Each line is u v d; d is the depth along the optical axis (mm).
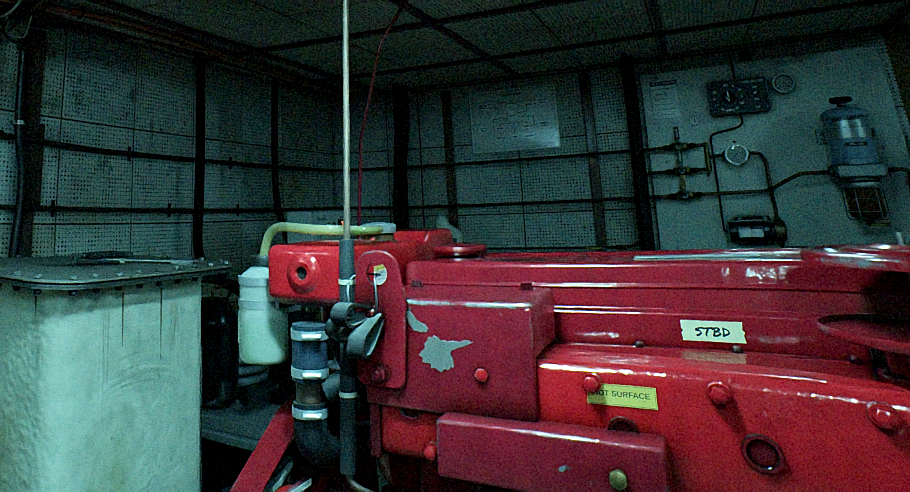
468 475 667
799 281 694
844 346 649
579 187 2537
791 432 553
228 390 1828
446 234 1214
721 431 582
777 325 686
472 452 672
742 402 578
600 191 2473
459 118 2904
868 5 1780
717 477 574
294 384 1842
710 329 722
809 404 551
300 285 894
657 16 1894
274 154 2634
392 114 3098
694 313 738
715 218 2201
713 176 2239
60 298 1236
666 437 606
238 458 1792
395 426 766
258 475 876
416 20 1945
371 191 3060
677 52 2420
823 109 2088
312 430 826
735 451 572
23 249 1702
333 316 764
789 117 2142
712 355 664
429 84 2993
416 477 860
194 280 1467
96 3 1739
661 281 777
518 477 639
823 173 1977
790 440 552
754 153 2141
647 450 581
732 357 650
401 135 2926
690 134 2319
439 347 754
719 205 2204
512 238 2637
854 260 558
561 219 2545
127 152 2066
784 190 2098
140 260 1580
